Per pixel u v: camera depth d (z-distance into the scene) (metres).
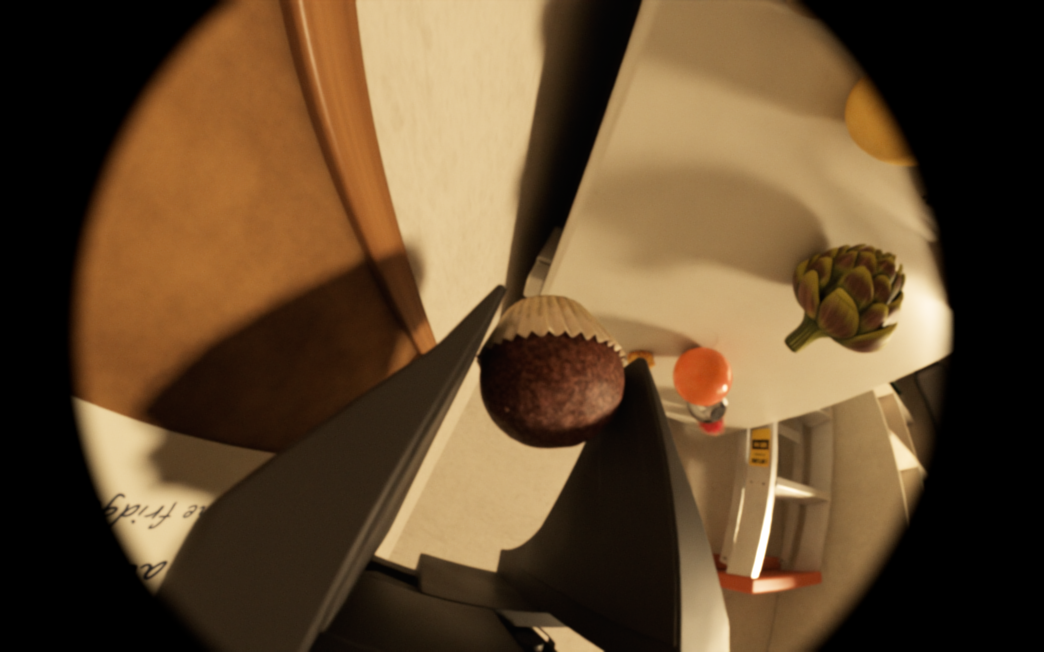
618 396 0.051
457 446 0.432
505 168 0.162
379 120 0.052
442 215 0.115
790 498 0.283
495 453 0.436
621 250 0.208
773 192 0.101
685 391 0.235
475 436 0.449
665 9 0.053
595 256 0.226
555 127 0.232
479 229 0.172
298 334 0.053
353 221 0.055
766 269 0.144
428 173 0.088
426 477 0.366
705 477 0.444
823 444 0.319
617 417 0.061
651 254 0.196
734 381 0.271
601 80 0.373
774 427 0.316
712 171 0.117
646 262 0.205
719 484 0.433
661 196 0.151
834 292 0.078
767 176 0.096
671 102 0.097
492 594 0.053
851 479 0.221
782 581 0.170
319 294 0.056
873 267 0.054
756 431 0.355
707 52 0.062
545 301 0.061
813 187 0.079
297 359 0.055
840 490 0.238
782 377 0.217
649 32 0.068
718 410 0.301
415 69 0.050
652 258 0.199
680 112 0.099
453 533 0.340
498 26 0.063
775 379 0.226
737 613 0.229
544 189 0.336
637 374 0.061
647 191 0.154
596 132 0.648
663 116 0.106
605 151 0.144
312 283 0.053
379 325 0.092
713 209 0.137
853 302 0.066
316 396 0.067
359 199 0.051
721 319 0.210
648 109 0.107
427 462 0.328
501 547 0.337
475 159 0.117
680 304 0.223
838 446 0.296
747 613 0.222
